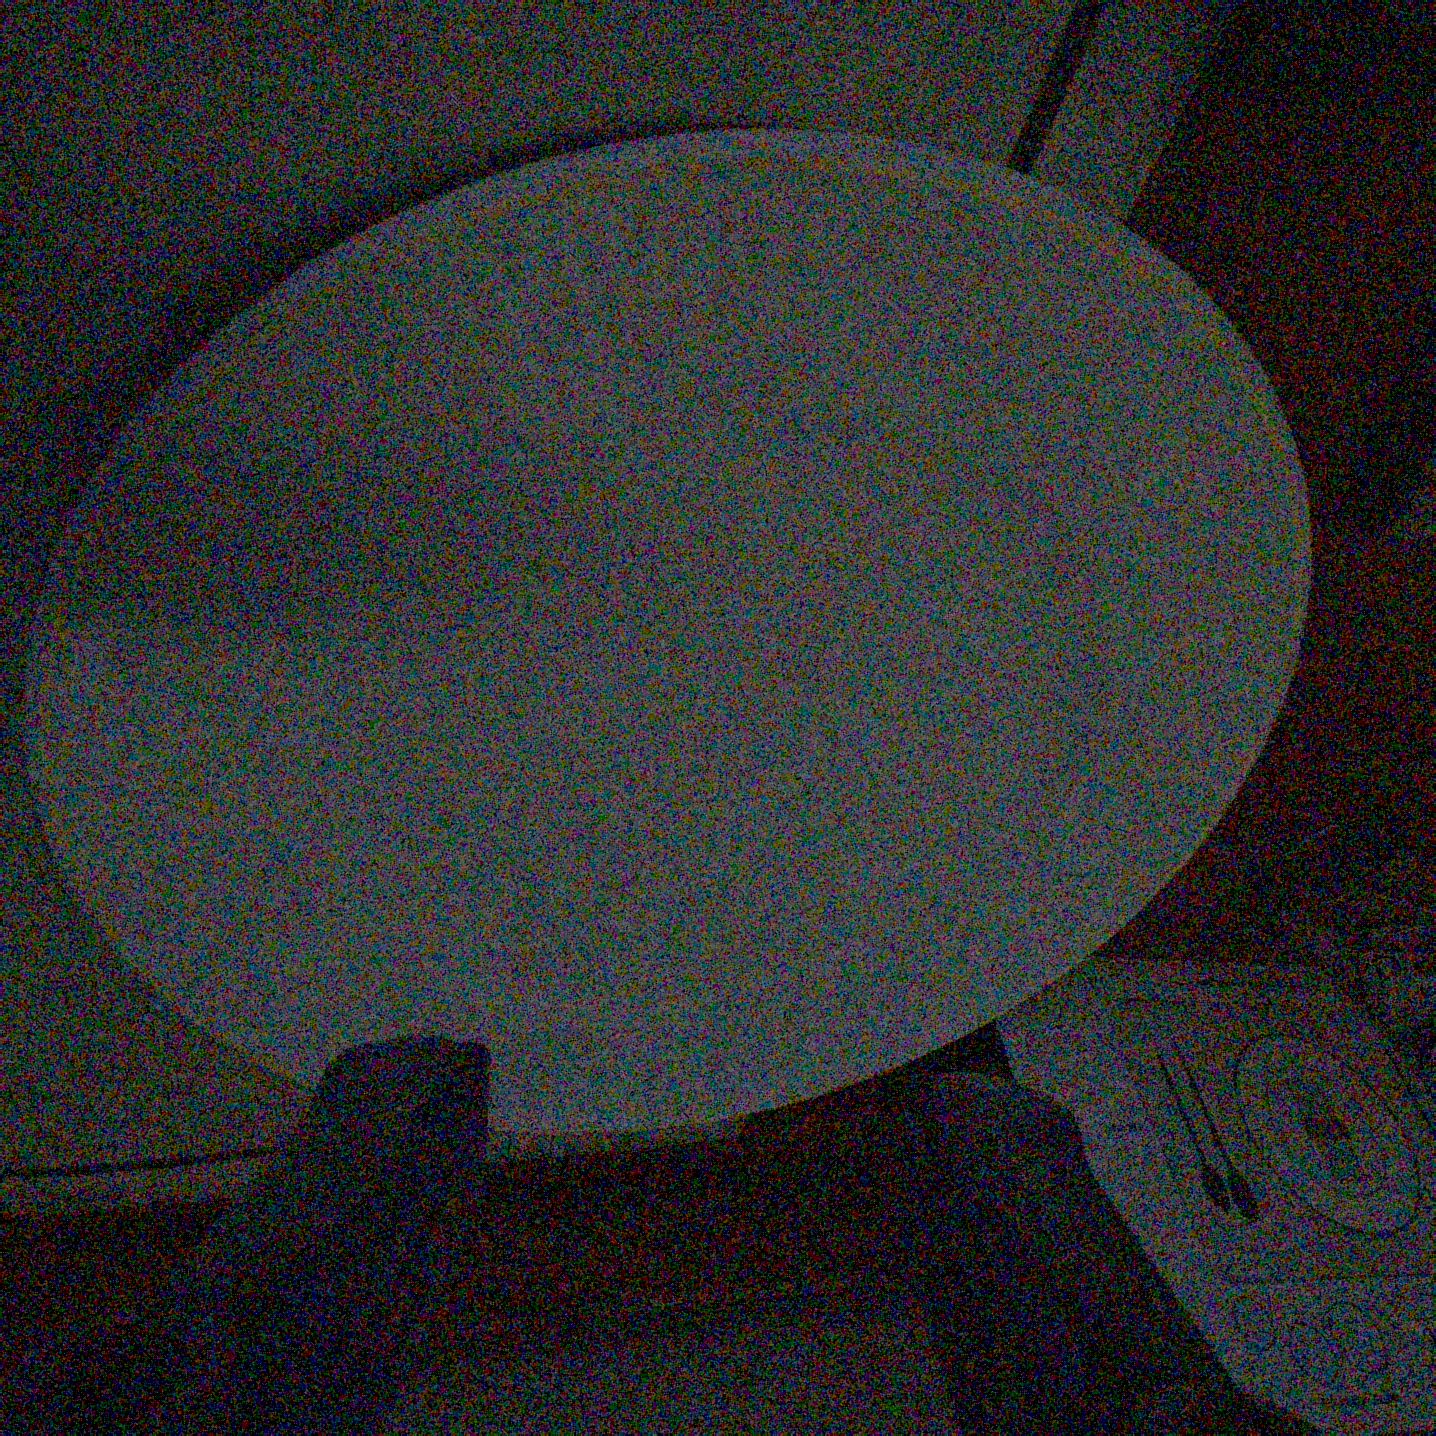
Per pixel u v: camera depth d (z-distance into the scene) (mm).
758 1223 377
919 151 159
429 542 196
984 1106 83
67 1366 54
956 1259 73
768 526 210
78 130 157
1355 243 205
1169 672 245
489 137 166
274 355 160
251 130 160
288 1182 71
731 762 250
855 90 171
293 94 158
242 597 190
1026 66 174
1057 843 281
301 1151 75
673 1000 303
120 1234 339
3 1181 311
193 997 247
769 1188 388
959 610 233
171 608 186
